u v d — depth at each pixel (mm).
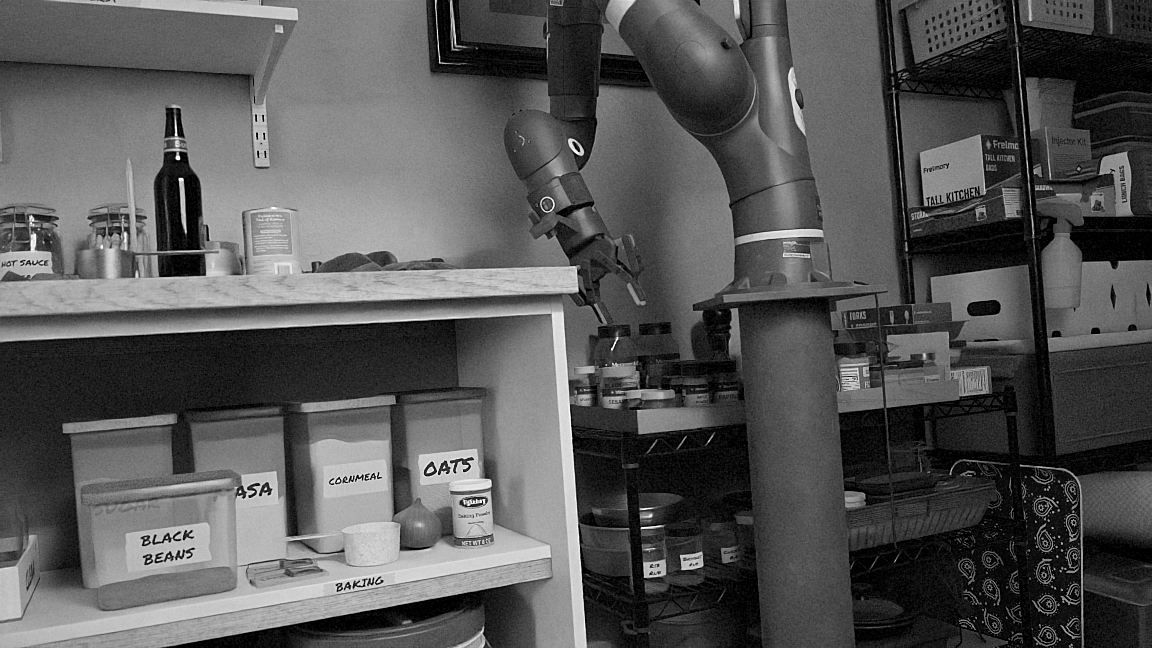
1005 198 1930
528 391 1449
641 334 1856
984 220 1979
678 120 1379
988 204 1964
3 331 1056
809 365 1370
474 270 1264
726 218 2057
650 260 1967
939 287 2232
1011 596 1951
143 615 1157
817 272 1375
